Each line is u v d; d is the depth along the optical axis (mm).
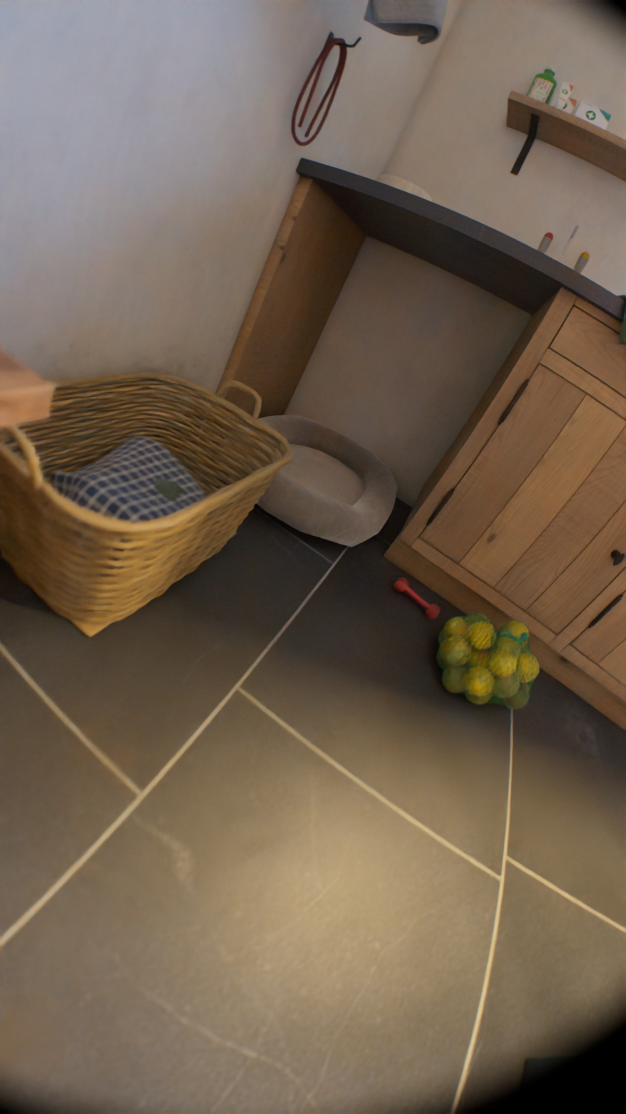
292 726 676
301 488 1100
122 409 945
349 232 1314
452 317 1390
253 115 721
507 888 524
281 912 432
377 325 1542
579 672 1036
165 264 829
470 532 1061
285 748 637
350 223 1278
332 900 460
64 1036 254
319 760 639
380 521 1242
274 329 1318
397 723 758
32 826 419
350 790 611
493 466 979
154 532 545
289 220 1033
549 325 807
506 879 538
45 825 426
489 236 786
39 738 509
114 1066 243
